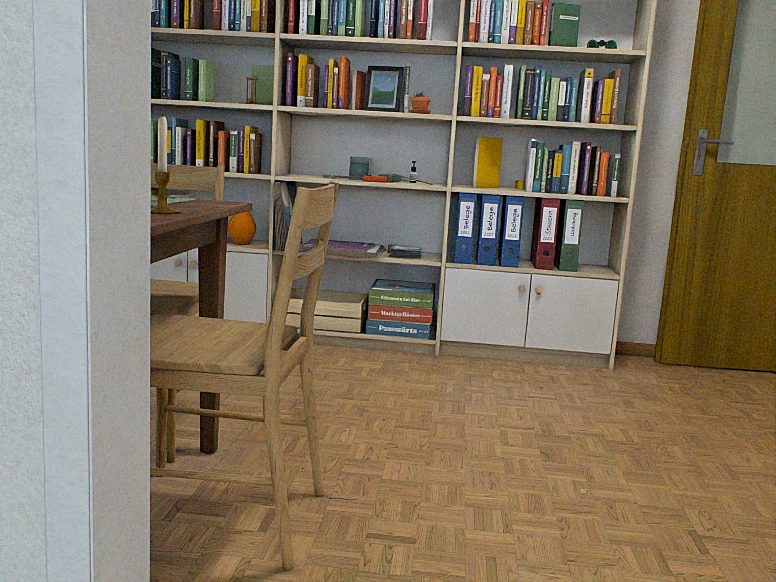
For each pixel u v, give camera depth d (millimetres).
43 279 730
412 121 3574
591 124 3204
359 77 3441
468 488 2105
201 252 2107
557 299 3348
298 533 1806
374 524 1872
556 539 1852
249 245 3542
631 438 2565
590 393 3036
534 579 1670
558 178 3280
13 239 739
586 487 2158
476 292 3380
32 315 751
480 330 3408
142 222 836
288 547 1639
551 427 2624
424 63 3522
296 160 3663
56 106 699
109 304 771
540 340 3388
